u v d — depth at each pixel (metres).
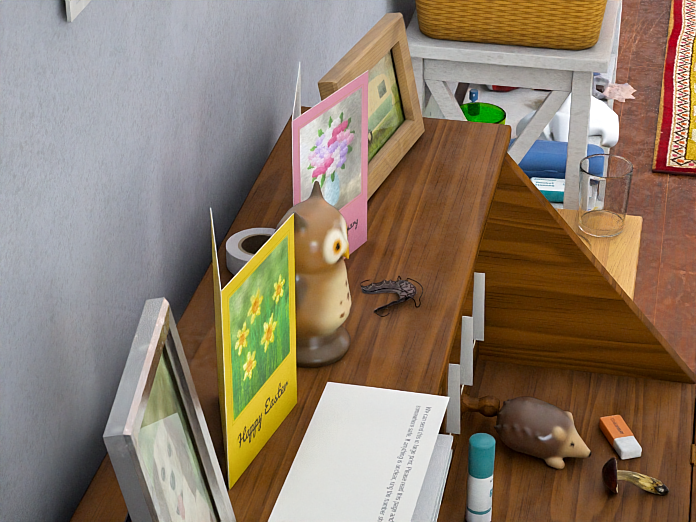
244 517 1.223
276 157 1.715
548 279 1.837
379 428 1.313
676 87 4.291
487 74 2.493
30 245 1.153
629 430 1.768
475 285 1.770
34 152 1.142
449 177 1.678
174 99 1.453
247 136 1.720
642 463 1.741
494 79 2.494
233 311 1.191
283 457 1.285
